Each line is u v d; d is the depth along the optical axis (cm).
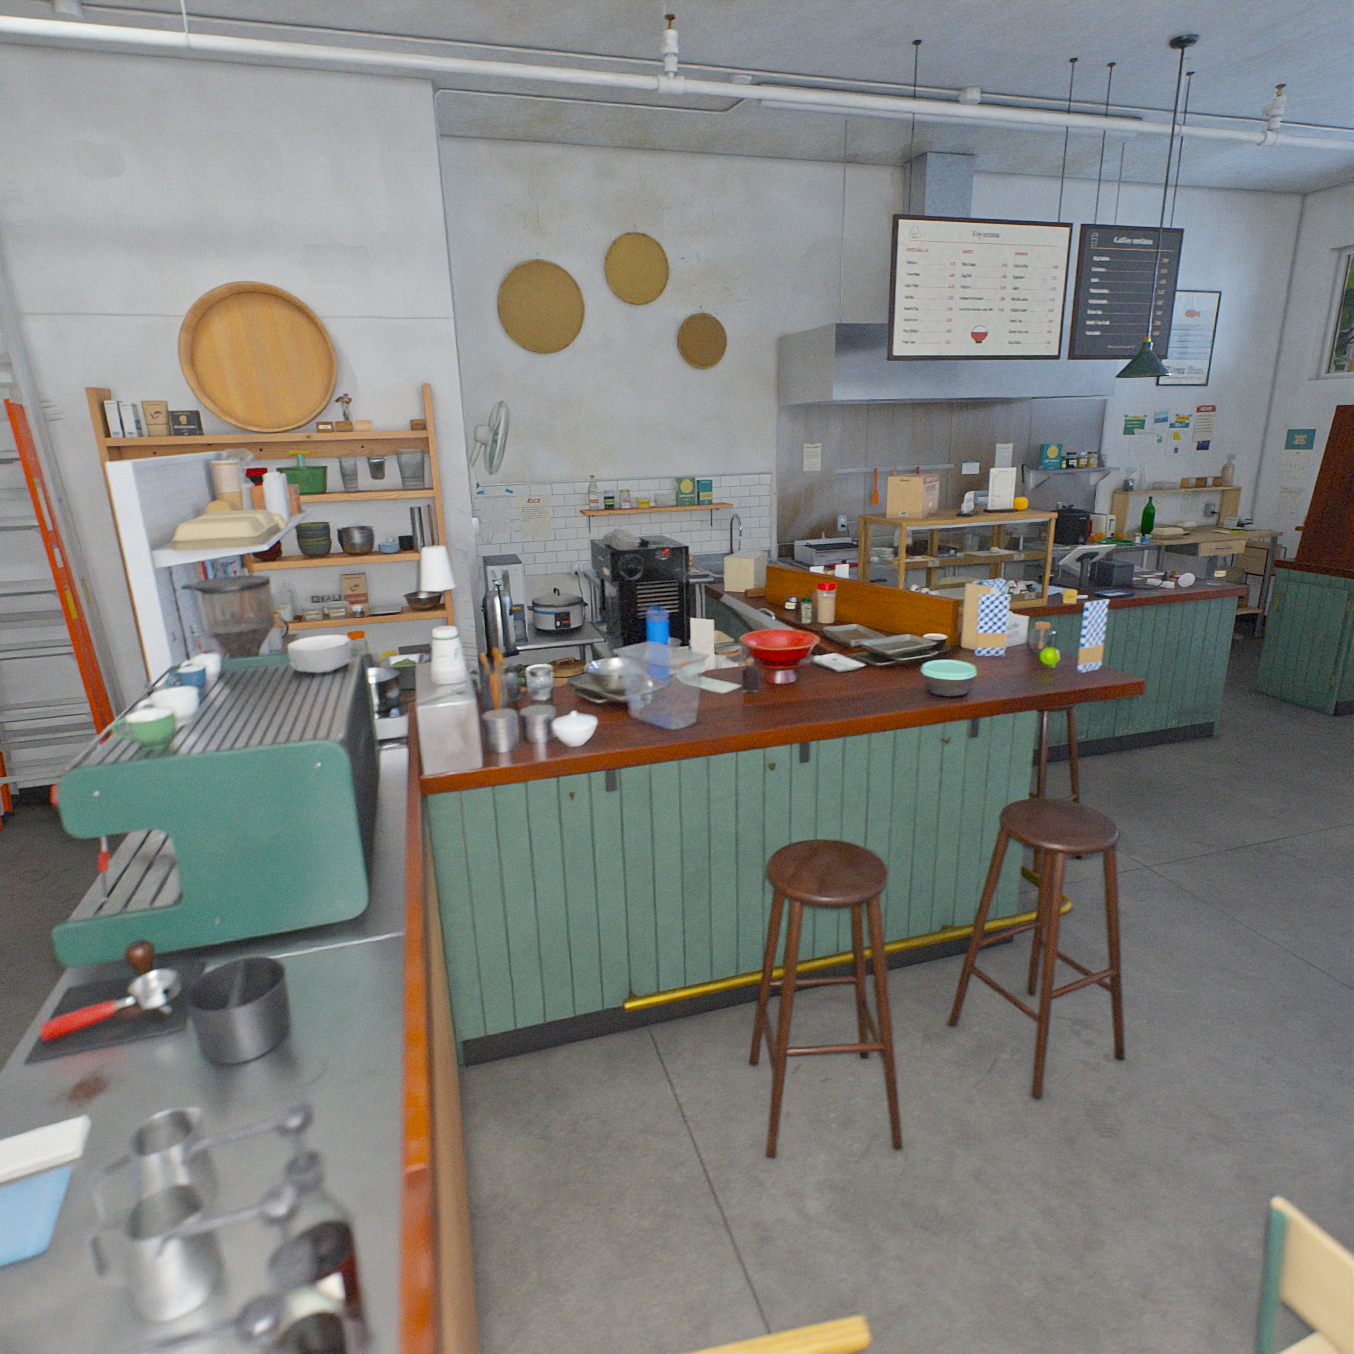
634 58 403.7
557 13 358.1
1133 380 690.4
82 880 376.1
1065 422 681.3
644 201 545.6
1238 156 584.6
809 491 631.8
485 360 542.8
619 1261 198.5
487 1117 241.0
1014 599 438.7
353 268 434.4
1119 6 364.5
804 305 594.2
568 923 257.1
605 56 399.5
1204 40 400.1
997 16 370.8
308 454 447.5
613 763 223.1
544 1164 225.1
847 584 354.2
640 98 453.5
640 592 389.2
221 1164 117.5
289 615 451.5
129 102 390.7
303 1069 134.6
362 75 414.1
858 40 390.8
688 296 569.4
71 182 392.2
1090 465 680.0
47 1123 125.3
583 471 579.6
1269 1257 120.7
